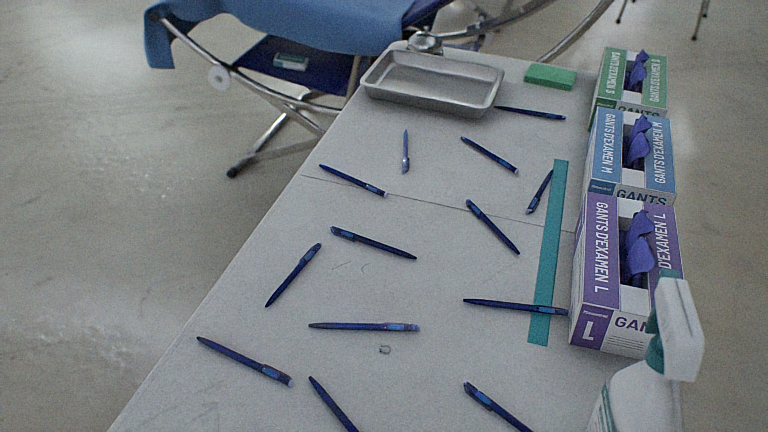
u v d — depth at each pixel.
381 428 0.738
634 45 3.474
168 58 2.202
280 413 0.748
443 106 1.287
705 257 2.151
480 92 1.370
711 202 2.394
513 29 3.570
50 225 2.130
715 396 1.716
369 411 0.755
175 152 2.492
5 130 2.559
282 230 1.000
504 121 1.288
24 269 1.968
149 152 2.484
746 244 2.214
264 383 0.779
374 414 0.752
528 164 1.173
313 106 2.109
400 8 2.014
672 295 0.575
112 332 1.794
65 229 2.118
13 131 2.556
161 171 2.392
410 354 0.823
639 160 1.102
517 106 1.338
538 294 0.916
